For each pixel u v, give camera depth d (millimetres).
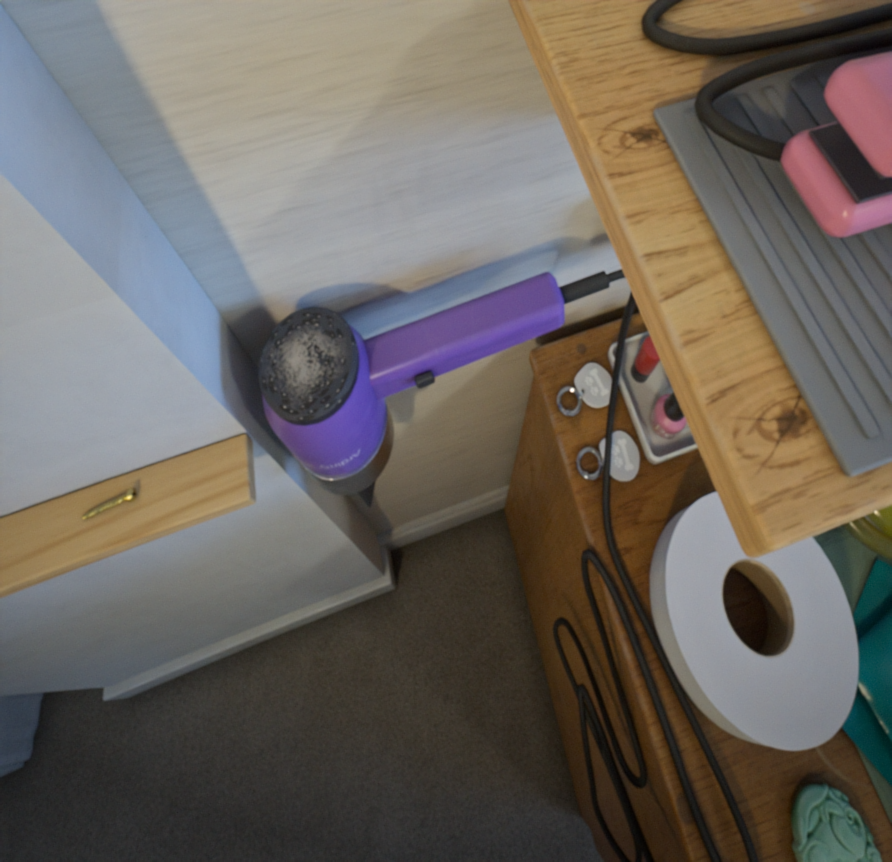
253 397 490
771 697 446
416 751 1115
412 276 491
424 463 918
